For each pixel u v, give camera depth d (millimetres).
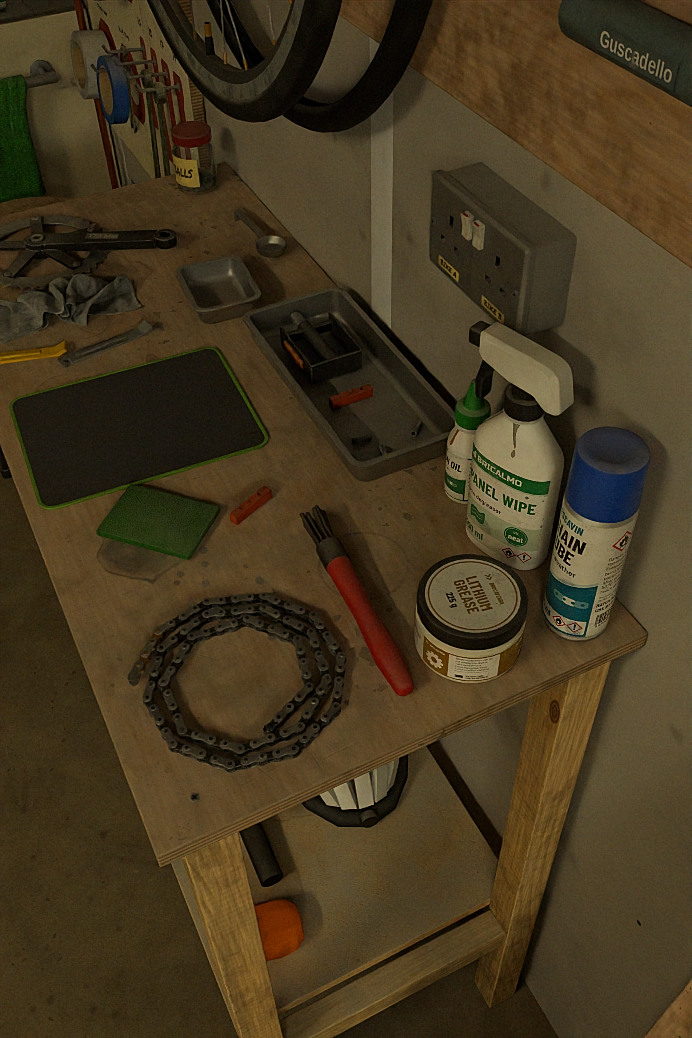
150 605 890
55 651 1973
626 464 715
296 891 1316
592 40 577
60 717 1866
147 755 783
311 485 993
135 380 1114
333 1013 1226
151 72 1620
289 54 812
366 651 849
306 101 1054
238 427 1054
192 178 1390
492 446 832
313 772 770
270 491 975
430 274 1004
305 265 1278
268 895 1313
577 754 989
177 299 1230
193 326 1189
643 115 627
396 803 1385
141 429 1055
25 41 1947
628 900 1080
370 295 1161
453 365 1026
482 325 794
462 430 911
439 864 1338
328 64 1054
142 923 1592
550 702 922
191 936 1575
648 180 643
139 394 1096
